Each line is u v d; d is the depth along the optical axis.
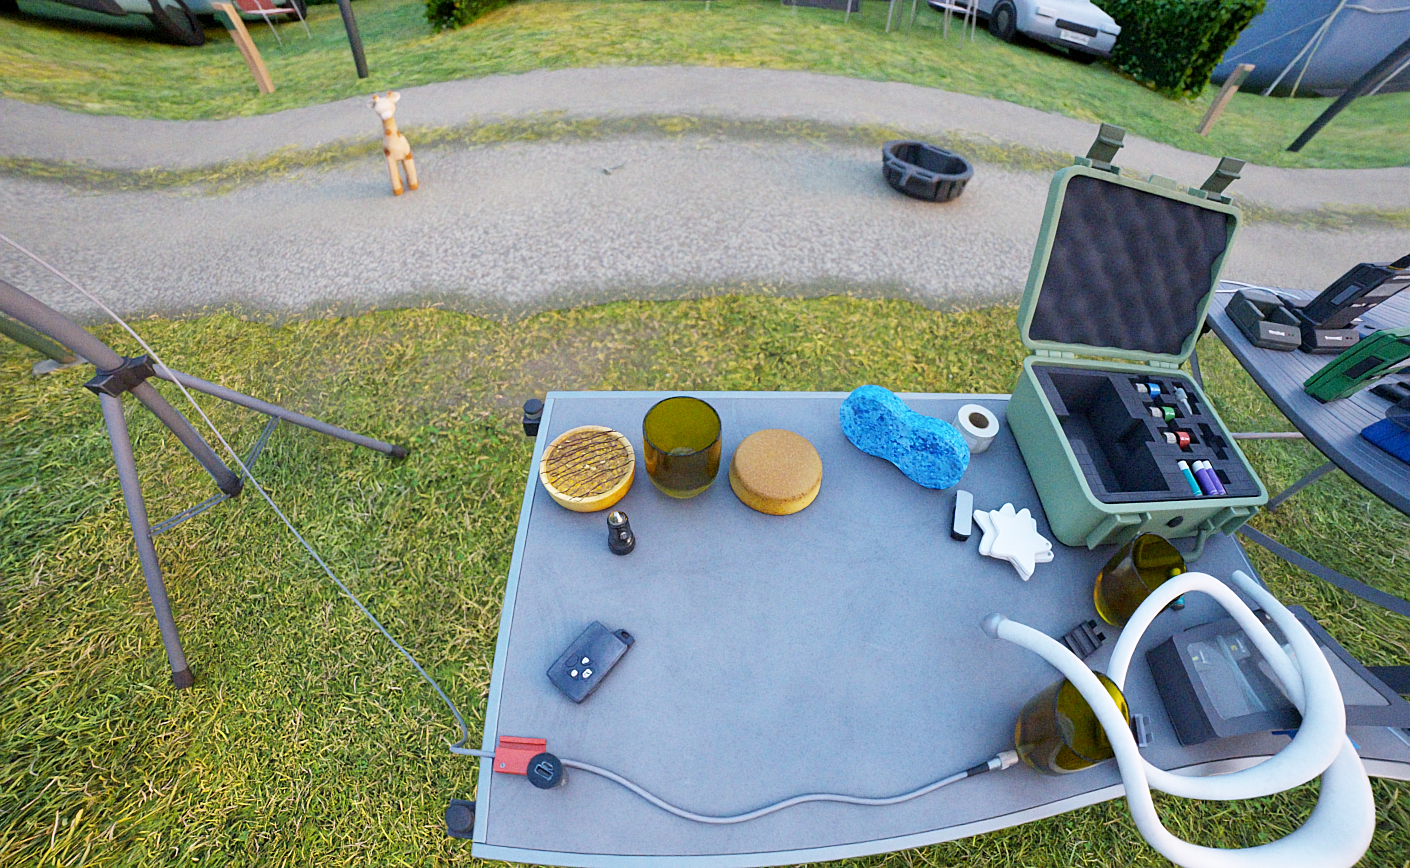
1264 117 6.059
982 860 0.780
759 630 0.484
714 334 1.686
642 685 0.446
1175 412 0.580
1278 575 1.159
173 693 0.861
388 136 2.108
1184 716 0.396
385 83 3.871
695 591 0.506
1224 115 5.998
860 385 1.568
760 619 0.491
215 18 8.345
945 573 0.526
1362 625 1.072
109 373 0.741
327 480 1.250
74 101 3.682
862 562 0.533
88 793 0.758
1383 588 1.120
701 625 0.484
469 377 1.511
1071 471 0.518
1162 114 5.170
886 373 1.607
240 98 4.000
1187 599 0.499
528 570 0.510
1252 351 0.630
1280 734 0.372
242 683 0.893
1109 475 0.597
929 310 1.834
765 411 0.661
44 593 0.983
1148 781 0.366
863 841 0.365
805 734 0.423
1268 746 0.394
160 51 5.514
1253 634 0.399
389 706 0.912
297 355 1.557
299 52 5.652
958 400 0.690
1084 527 0.508
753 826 0.373
